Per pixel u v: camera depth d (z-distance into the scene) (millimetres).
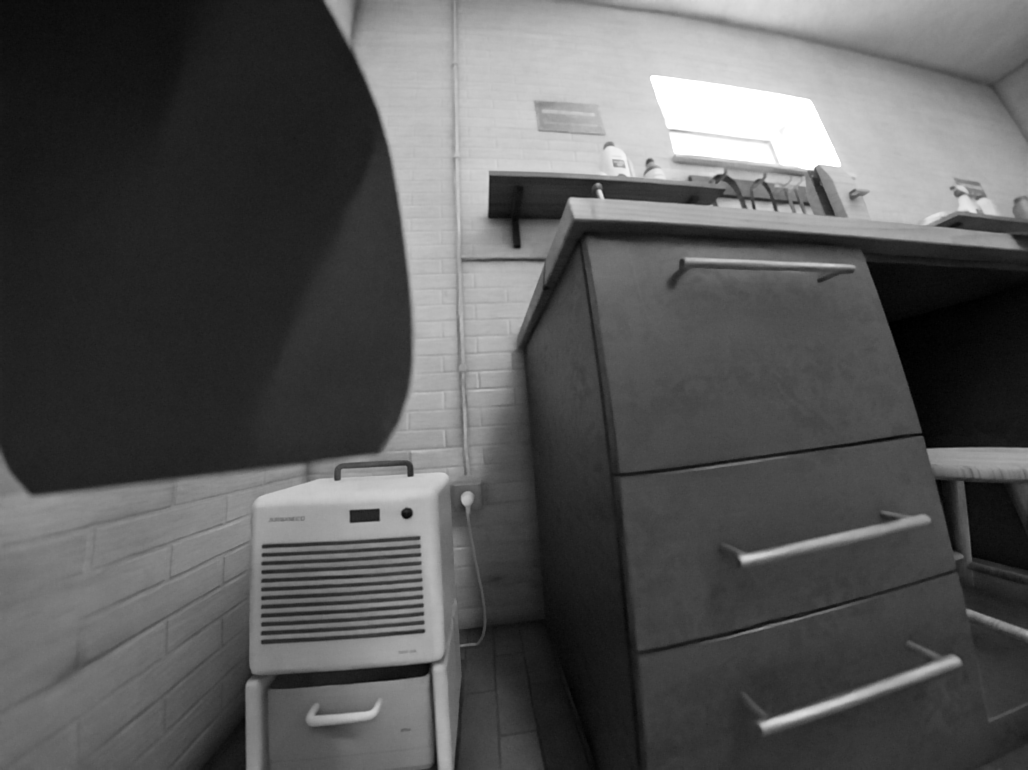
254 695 397
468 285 1014
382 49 1226
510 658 671
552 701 544
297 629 423
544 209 1048
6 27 177
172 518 440
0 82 185
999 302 634
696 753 271
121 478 193
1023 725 349
